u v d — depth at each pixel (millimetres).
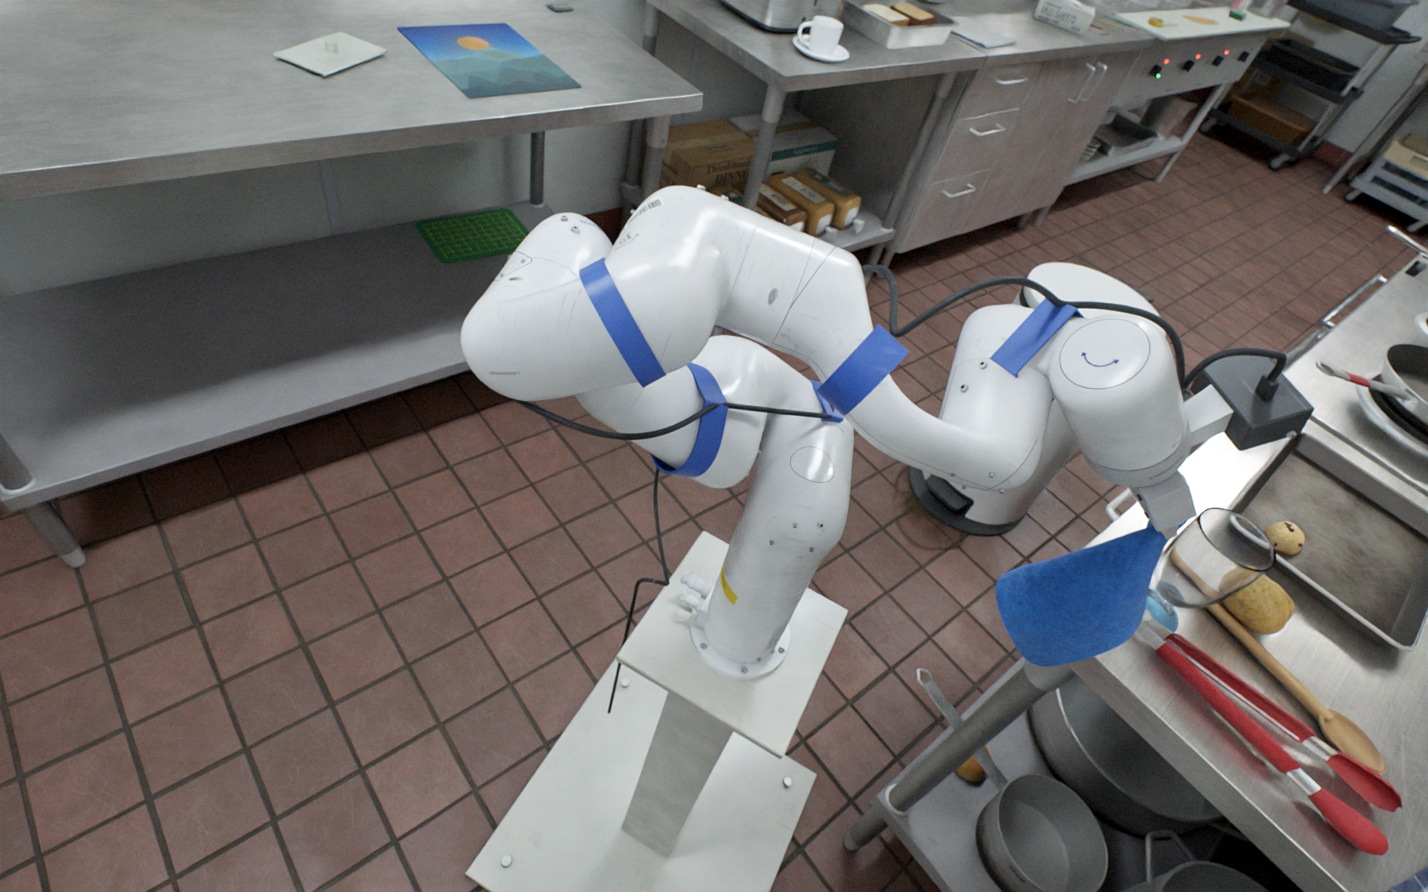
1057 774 1369
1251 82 5232
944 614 1918
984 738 1049
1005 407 507
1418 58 4345
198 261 1862
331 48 1412
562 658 1622
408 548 1727
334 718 1443
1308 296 3743
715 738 991
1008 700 982
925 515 2143
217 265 1867
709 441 632
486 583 1708
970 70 2363
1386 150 4630
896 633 1847
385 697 1489
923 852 1248
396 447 1919
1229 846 1355
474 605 1664
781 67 1845
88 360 1584
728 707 833
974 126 2567
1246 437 535
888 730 1666
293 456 1838
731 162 2437
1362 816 738
